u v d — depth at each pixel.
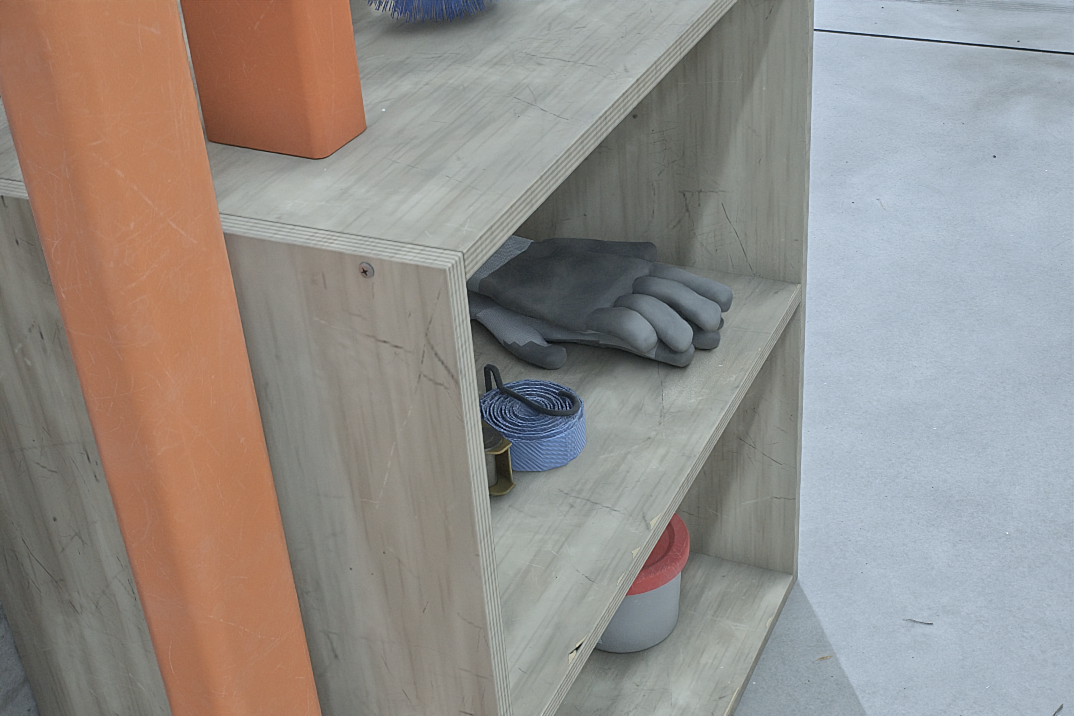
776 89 1.121
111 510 0.814
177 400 0.609
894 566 1.383
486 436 0.974
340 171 0.715
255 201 0.694
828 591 1.361
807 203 1.171
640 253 1.179
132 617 0.860
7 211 0.724
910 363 1.668
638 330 1.071
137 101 0.554
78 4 0.518
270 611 0.702
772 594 1.340
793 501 1.317
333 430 0.707
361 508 0.727
